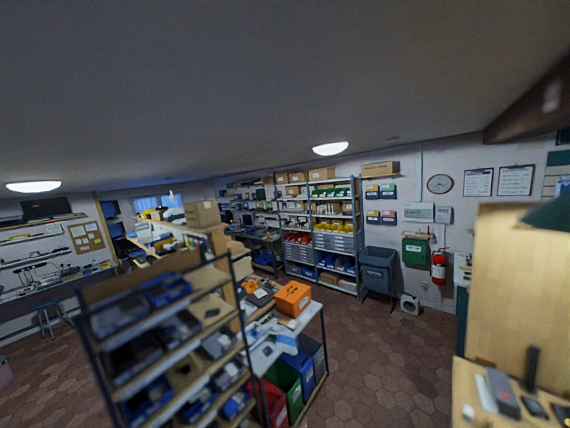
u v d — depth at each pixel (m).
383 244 3.008
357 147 2.194
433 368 1.959
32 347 2.992
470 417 0.840
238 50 0.342
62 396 2.164
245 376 1.201
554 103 0.569
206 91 0.473
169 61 0.347
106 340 0.711
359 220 3.149
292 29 0.309
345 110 0.766
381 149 2.705
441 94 0.723
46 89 0.385
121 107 0.500
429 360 2.041
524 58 0.517
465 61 0.490
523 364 0.951
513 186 1.987
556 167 1.787
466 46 0.423
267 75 0.435
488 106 1.015
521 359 0.950
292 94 0.553
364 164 2.925
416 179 2.498
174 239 1.824
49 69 0.330
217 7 0.255
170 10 0.251
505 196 2.051
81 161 1.086
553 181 1.815
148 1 0.235
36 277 3.334
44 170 1.212
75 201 3.640
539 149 1.841
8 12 0.228
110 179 2.251
